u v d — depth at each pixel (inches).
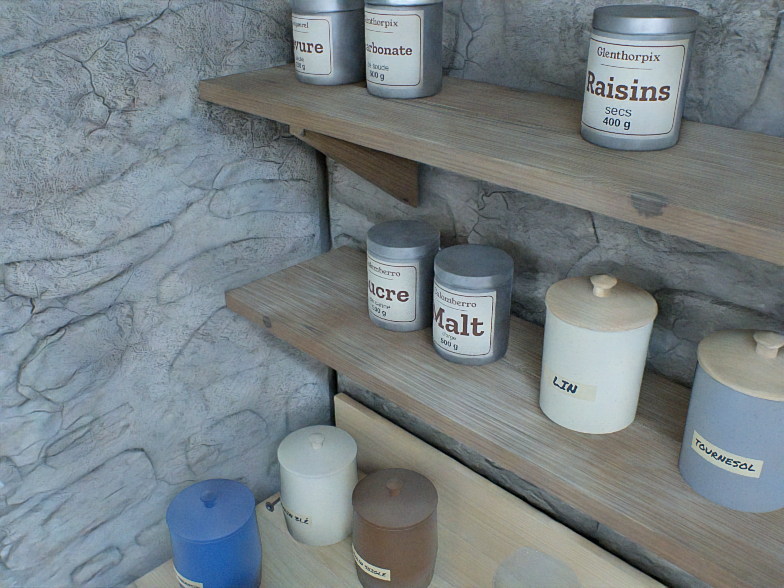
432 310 40.65
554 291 32.40
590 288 32.30
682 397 34.89
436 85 35.38
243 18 42.73
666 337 36.08
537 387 35.69
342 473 48.34
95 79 37.73
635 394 32.20
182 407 48.95
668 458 31.12
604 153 27.38
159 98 40.69
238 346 50.22
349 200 49.54
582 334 30.42
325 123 32.97
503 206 40.56
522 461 31.26
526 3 35.52
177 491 50.93
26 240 38.44
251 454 54.93
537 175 25.96
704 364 27.43
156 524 50.35
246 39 43.33
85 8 36.74
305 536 50.10
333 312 42.32
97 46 37.29
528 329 40.48
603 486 29.69
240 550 44.27
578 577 44.06
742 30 29.27
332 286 45.15
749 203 22.84
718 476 28.12
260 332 51.20
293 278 46.14
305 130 36.49
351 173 48.55
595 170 25.70
